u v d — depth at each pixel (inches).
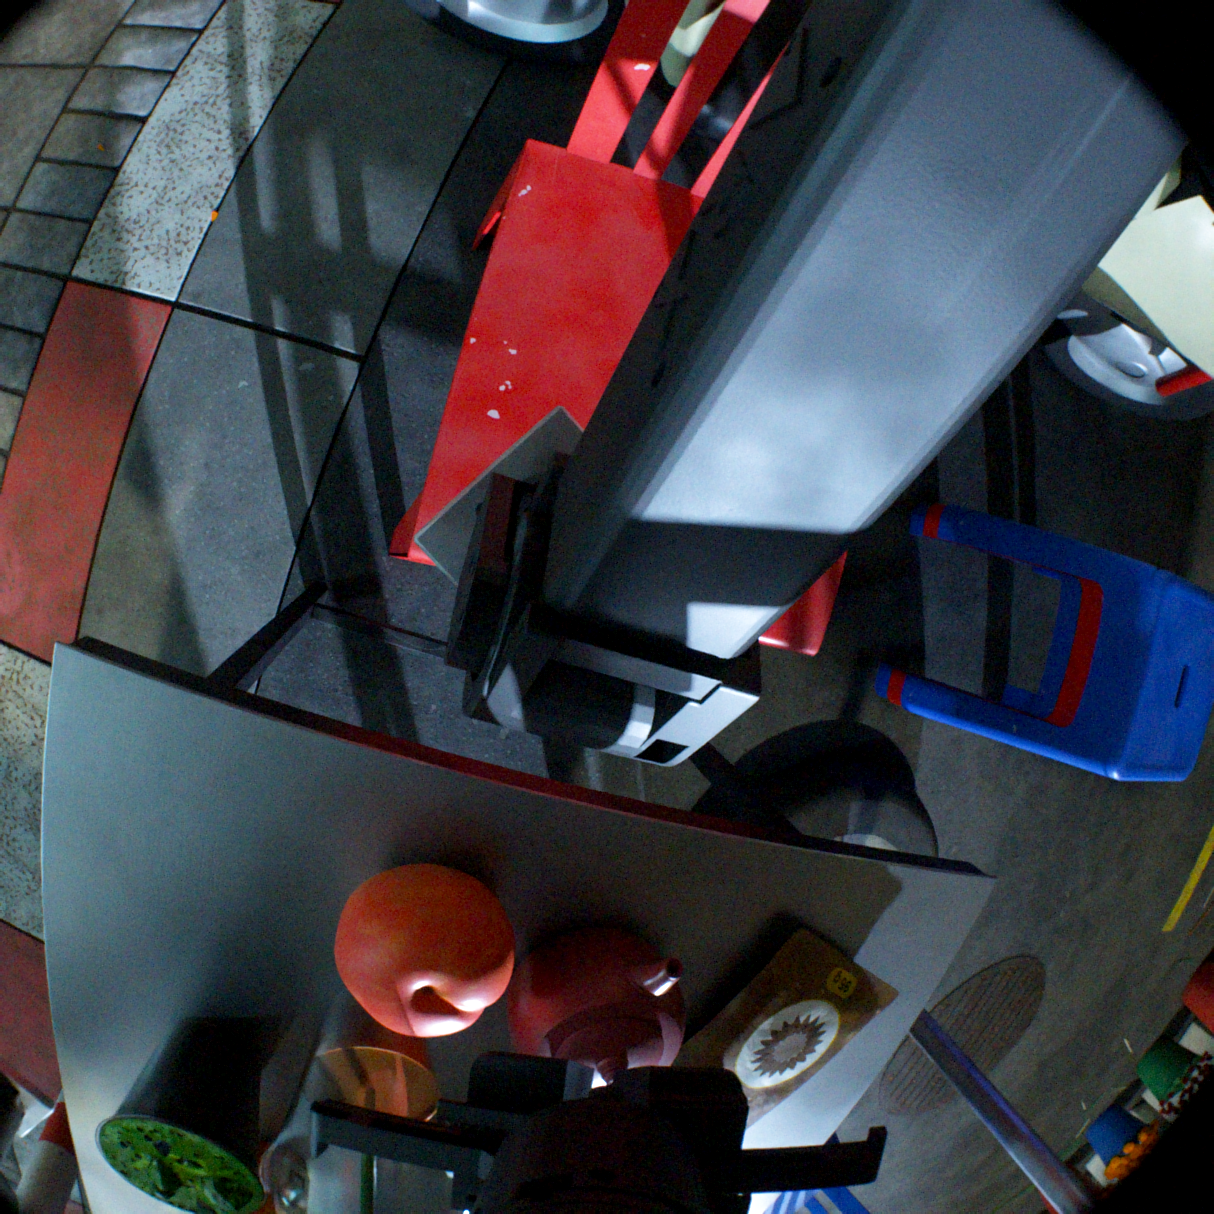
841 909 15.29
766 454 4.56
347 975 10.96
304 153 34.38
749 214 3.53
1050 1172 17.80
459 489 23.38
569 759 43.83
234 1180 9.80
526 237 22.35
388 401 38.29
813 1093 16.78
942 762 48.80
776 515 5.00
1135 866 58.12
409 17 33.13
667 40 15.70
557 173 22.10
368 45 33.24
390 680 41.25
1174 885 61.75
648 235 22.97
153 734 12.12
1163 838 58.54
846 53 2.55
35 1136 44.08
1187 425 48.28
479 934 11.16
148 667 12.54
